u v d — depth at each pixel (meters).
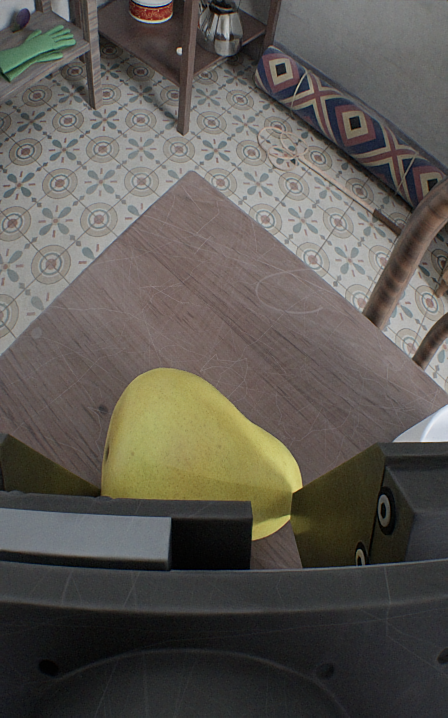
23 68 1.150
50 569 0.052
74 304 0.233
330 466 0.219
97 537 0.058
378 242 1.413
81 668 0.051
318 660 0.052
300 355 0.244
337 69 1.567
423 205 0.347
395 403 0.242
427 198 0.344
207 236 0.269
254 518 0.164
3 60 1.116
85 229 1.225
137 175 1.351
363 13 1.374
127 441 0.143
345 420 0.231
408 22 1.293
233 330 0.243
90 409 0.210
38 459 0.101
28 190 1.255
